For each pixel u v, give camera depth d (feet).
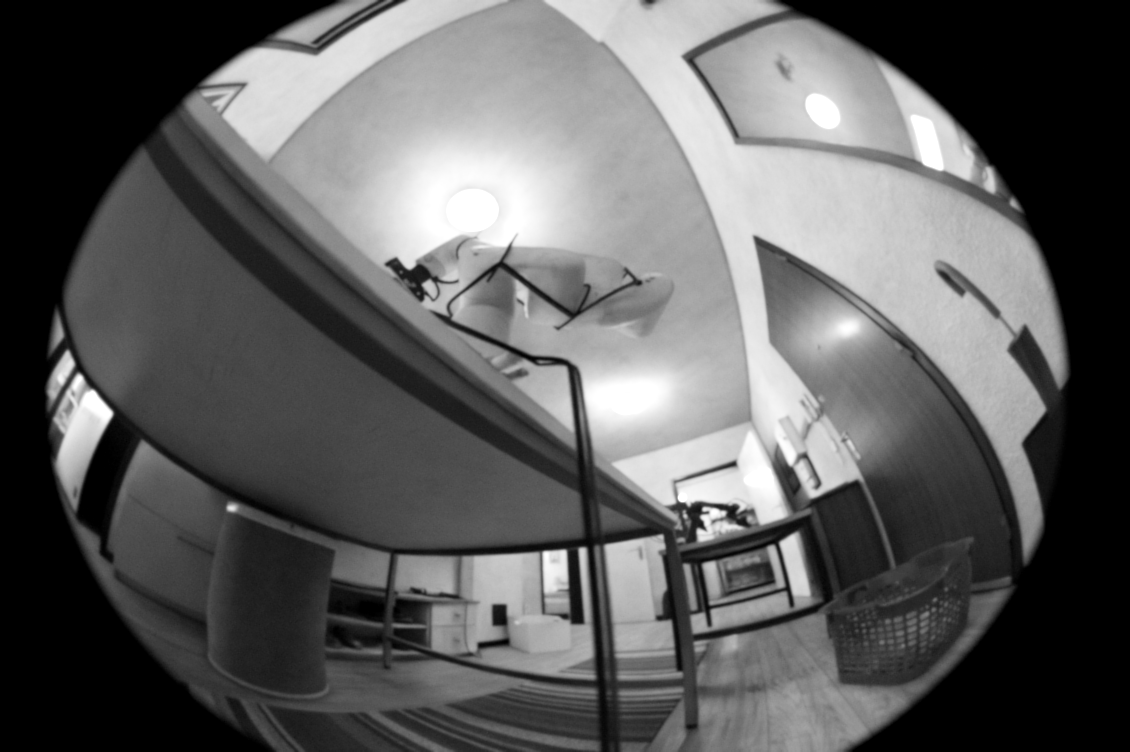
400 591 4.650
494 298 1.493
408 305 0.676
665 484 12.226
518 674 1.843
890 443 2.463
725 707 1.043
